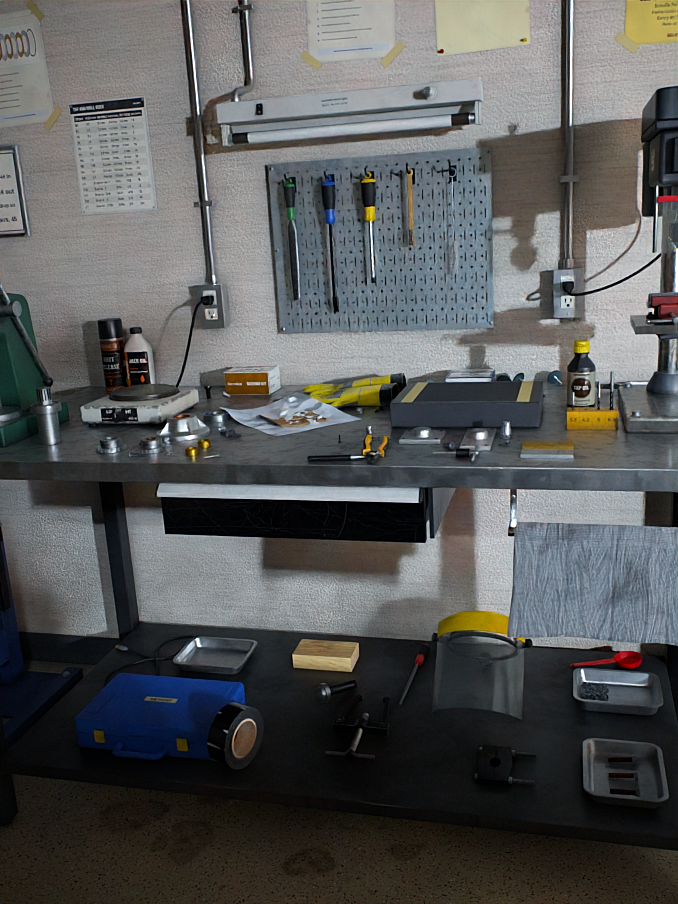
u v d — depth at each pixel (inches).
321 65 85.46
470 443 64.63
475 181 84.02
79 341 99.74
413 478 61.27
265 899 70.80
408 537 63.36
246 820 80.33
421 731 79.94
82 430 78.34
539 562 57.88
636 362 85.41
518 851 74.41
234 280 93.32
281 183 88.66
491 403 69.48
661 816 67.04
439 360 90.13
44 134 94.32
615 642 93.34
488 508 92.95
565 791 70.56
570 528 57.26
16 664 107.27
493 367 88.95
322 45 84.90
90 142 93.19
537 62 80.71
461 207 84.96
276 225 89.90
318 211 88.47
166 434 72.96
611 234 82.96
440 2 81.35
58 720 85.38
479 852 74.56
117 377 94.58
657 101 61.61
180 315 95.88
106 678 92.55
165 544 103.91
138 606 107.14
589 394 73.27
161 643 99.59
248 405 84.83
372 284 89.04
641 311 84.09
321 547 98.96
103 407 78.44
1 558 103.57
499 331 87.87
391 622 99.24
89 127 92.78
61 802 84.47
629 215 82.15
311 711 84.28
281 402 83.13
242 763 75.89
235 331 94.79
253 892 71.62
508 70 81.48
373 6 82.86
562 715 81.11
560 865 72.54
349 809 71.22
